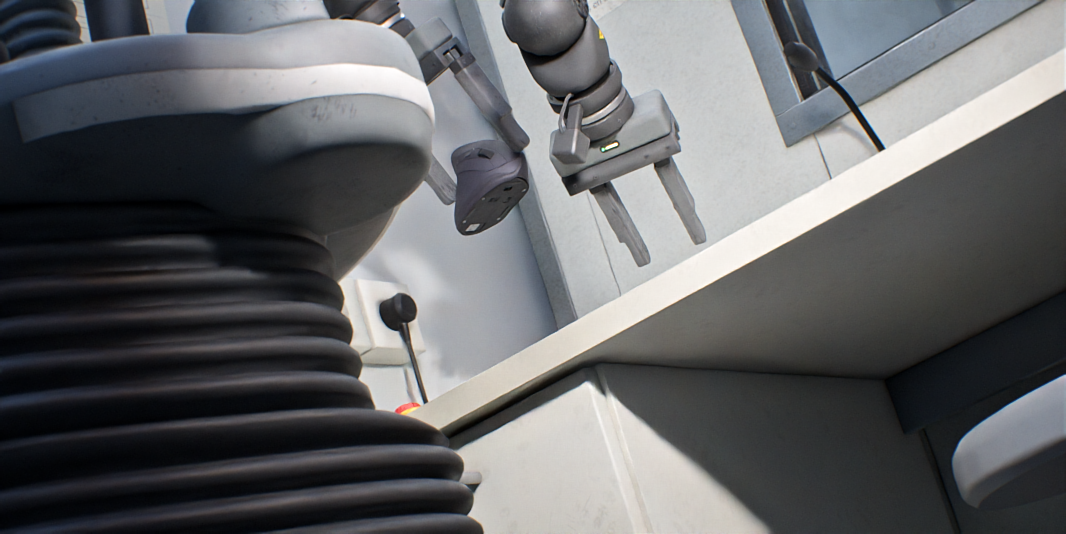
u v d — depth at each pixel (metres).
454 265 2.157
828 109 1.956
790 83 1.990
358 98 1.111
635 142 1.535
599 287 2.149
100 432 1.043
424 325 2.058
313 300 1.189
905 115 1.902
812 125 1.967
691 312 1.362
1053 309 1.697
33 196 1.069
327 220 1.207
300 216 1.186
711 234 2.051
